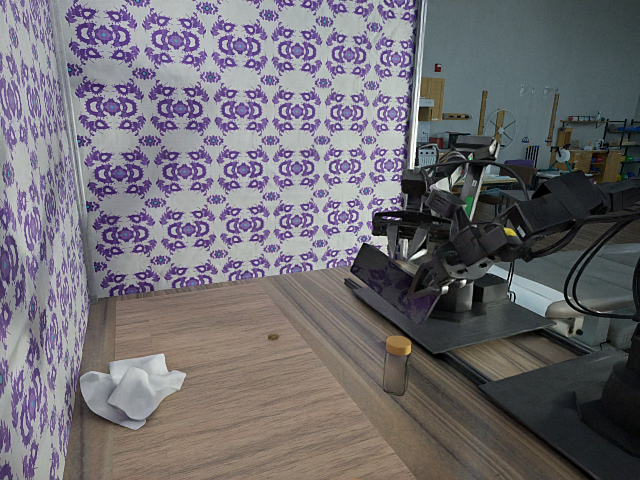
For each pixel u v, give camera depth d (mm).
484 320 1093
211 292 1297
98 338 1023
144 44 1124
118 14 1085
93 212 1181
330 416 770
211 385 852
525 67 8569
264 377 881
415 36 1426
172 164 1229
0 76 524
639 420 680
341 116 1396
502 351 1000
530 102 8855
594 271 2528
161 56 1147
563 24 8653
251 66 1245
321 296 1286
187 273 1330
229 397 817
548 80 8886
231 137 1275
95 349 975
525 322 1087
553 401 782
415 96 1463
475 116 8412
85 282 1153
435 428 747
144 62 1135
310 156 1390
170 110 1190
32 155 658
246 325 1098
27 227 579
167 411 775
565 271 2512
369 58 1382
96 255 1213
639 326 731
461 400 823
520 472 657
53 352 660
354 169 1466
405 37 1412
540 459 683
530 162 6728
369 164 1484
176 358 943
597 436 697
